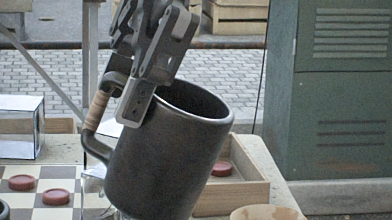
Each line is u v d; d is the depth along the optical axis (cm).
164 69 64.7
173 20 62.6
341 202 293.0
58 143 132.8
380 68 283.6
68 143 133.0
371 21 277.6
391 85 286.8
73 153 128.8
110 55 73.0
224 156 127.6
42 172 120.8
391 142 293.0
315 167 290.7
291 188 288.0
